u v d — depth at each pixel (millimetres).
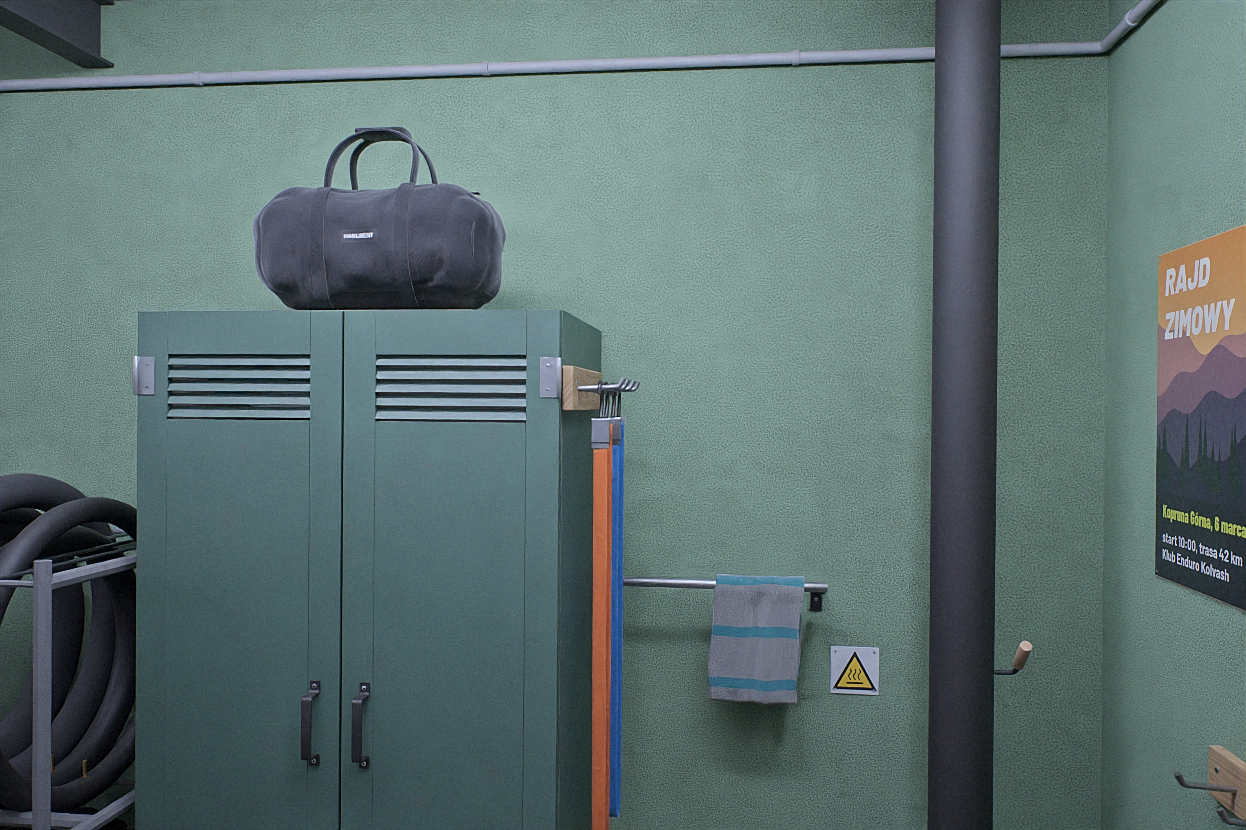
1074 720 2023
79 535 1941
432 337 1678
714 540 2112
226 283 2247
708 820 2116
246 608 1721
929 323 2056
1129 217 1896
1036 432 2030
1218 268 1534
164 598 1739
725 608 1989
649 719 2131
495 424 1665
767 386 2097
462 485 1673
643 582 2020
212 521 1728
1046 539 2029
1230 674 1492
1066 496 2023
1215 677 1539
